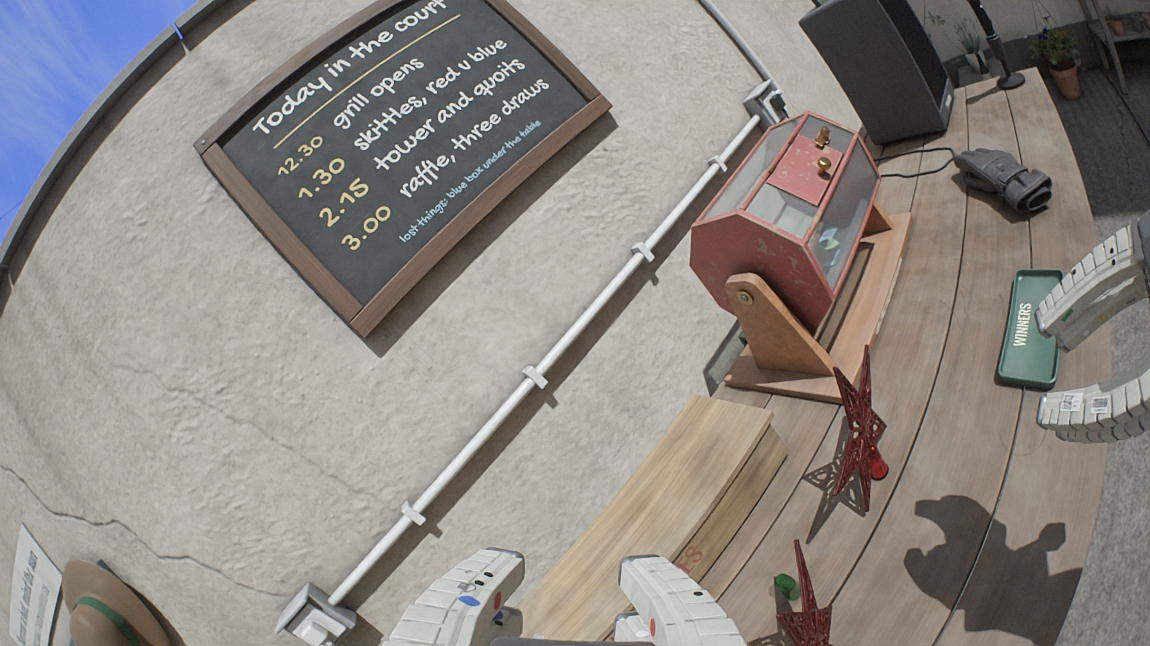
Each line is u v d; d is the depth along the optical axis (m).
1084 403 0.085
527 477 0.719
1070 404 0.097
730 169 0.883
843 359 0.547
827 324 0.626
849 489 0.414
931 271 0.506
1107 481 0.269
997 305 0.358
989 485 0.253
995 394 0.304
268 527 0.558
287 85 0.546
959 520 0.263
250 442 0.553
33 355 0.362
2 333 0.314
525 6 0.704
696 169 0.846
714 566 0.487
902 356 0.471
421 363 0.655
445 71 0.643
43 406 0.371
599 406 0.766
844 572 0.341
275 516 0.564
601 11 0.766
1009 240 0.377
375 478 0.628
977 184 0.469
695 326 0.843
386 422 0.635
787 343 0.578
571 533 0.751
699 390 0.849
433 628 0.099
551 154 0.705
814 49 1.068
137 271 0.472
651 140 0.805
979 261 0.421
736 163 0.891
